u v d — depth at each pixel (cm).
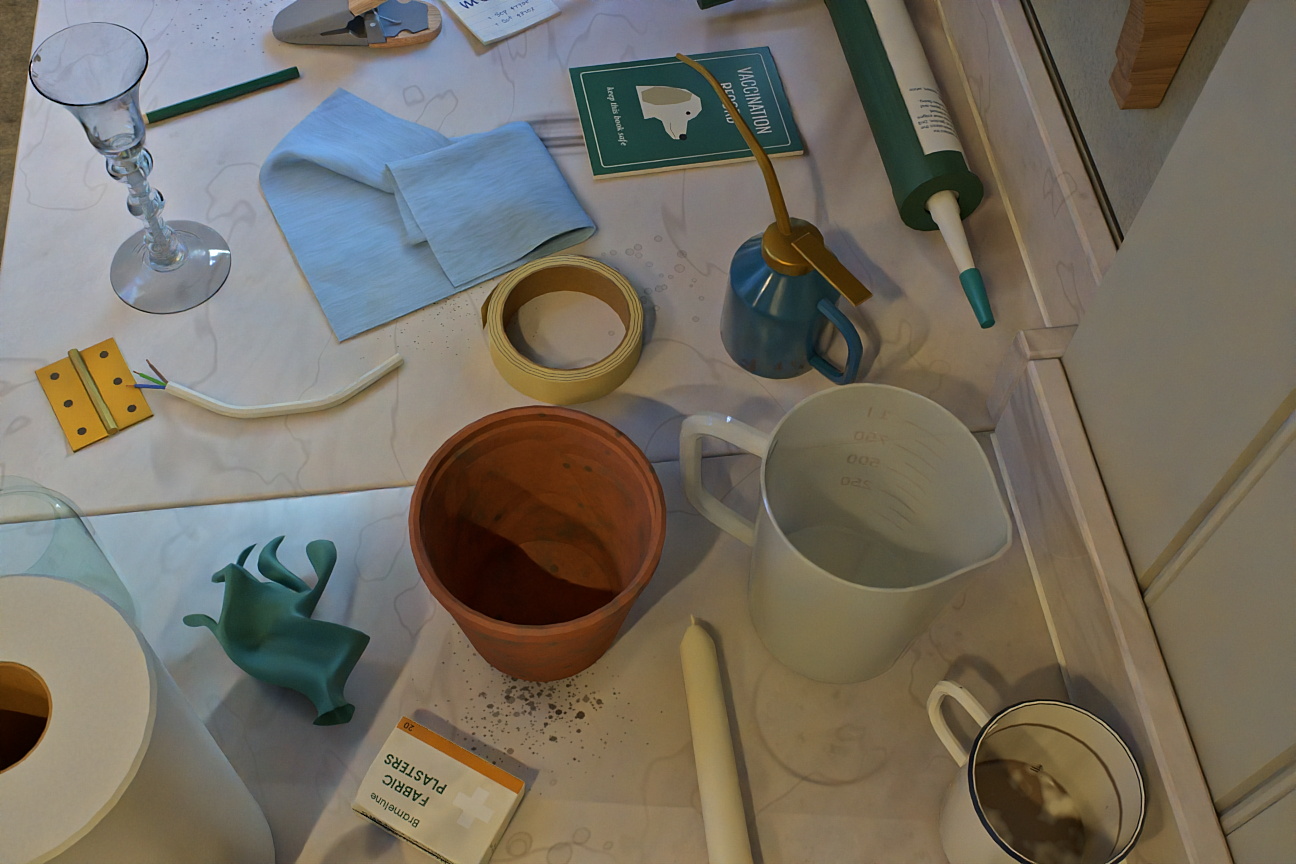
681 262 88.0
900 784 70.8
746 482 79.7
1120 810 65.1
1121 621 68.0
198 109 92.7
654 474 67.2
